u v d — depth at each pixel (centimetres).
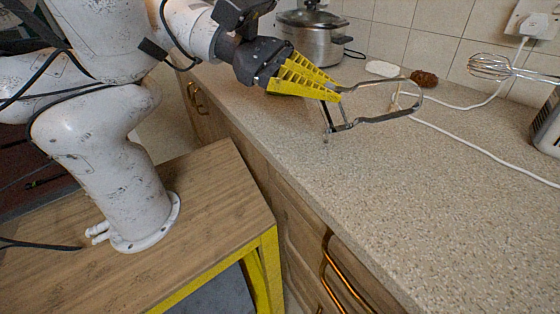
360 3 84.1
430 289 24.1
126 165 34.7
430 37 69.1
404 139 45.1
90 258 39.6
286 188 50.7
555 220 30.7
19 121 30.0
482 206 32.5
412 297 23.6
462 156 41.1
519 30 49.3
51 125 27.4
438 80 63.9
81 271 37.9
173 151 143.5
